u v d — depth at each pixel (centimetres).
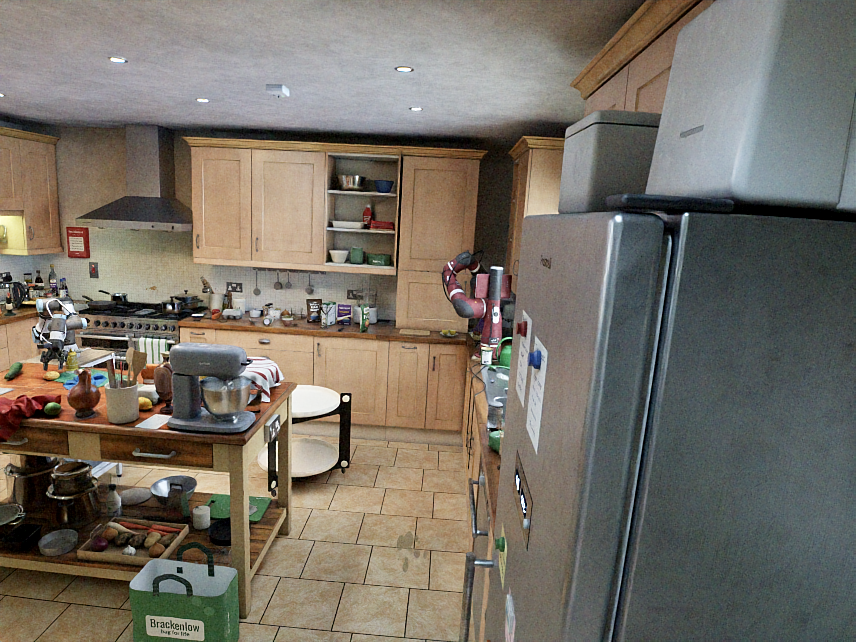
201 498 300.1
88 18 182.1
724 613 54.8
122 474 360.0
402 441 439.4
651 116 81.2
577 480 53.7
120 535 251.9
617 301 49.2
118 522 268.2
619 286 48.9
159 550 243.3
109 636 223.2
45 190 453.2
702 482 52.1
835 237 47.0
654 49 129.3
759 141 46.9
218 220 435.5
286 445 292.8
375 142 448.9
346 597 257.1
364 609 249.9
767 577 53.8
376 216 459.2
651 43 132.3
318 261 437.0
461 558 292.5
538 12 158.8
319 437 440.2
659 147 67.4
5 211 413.8
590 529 53.7
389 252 464.6
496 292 352.9
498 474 197.6
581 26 167.8
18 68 256.6
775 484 51.8
